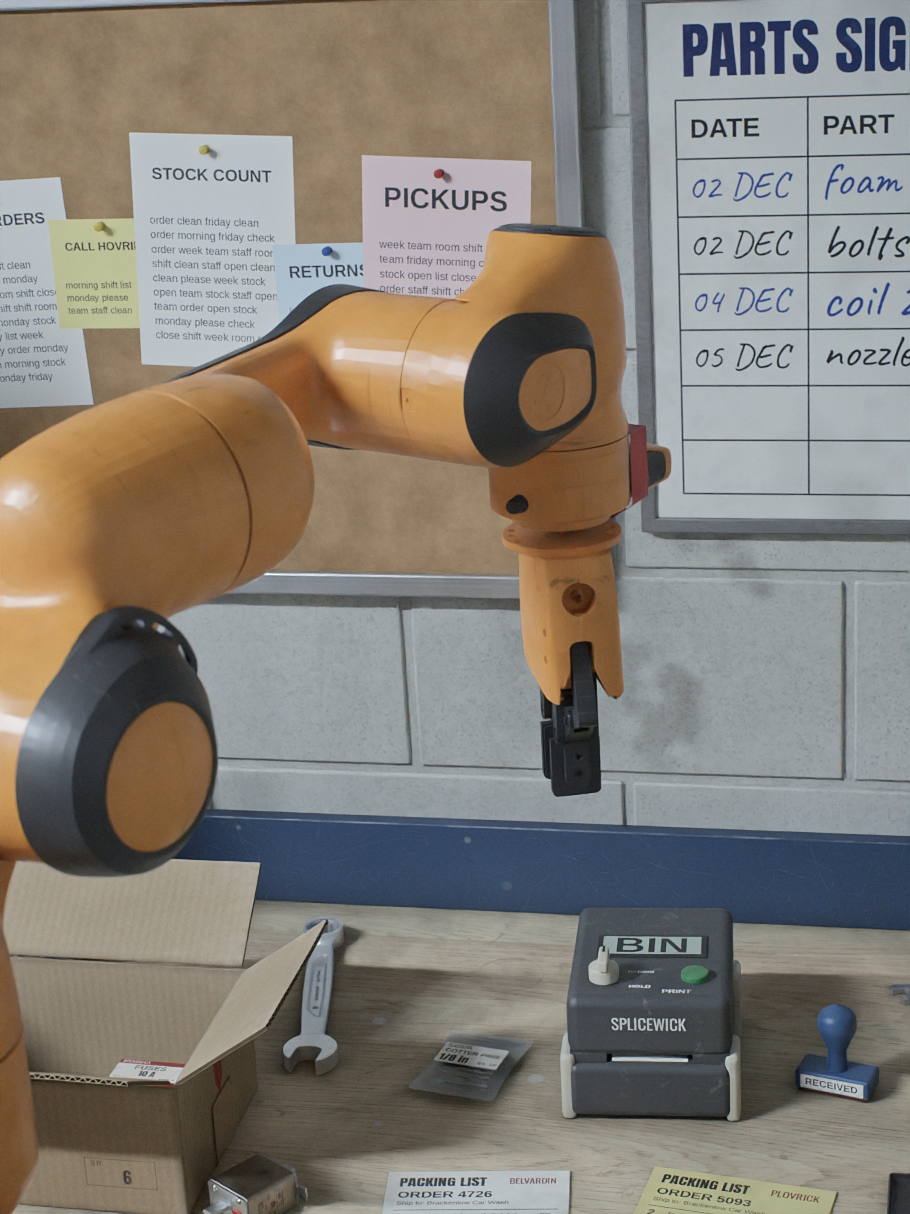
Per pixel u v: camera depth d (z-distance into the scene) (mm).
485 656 2120
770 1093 1851
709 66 1891
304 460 1138
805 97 1884
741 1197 1711
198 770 1016
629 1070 1805
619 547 2062
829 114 1885
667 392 1991
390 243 1989
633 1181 1743
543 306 1319
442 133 1950
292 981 1728
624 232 1961
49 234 2052
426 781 2177
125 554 1047
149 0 1955
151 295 2051
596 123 1939
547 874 2158
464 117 1941
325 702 2170
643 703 2104
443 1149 1798
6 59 2006
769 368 1966
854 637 2044
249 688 2182
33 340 2090
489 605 2102
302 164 1984
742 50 1882
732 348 1967
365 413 1324
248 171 1994
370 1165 1782
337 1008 2021
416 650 2133
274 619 2152
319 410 1338
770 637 2057
